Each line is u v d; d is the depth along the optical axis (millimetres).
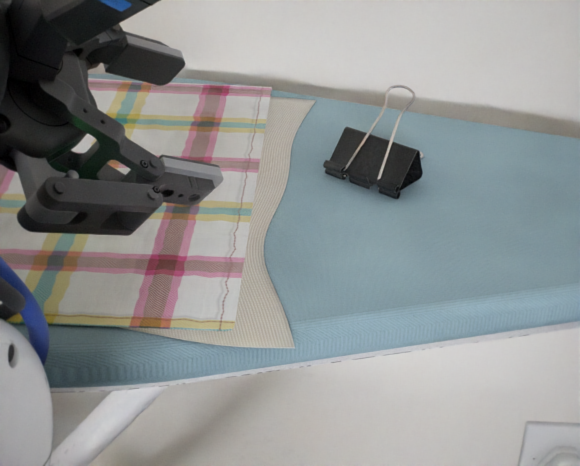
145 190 431
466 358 966
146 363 458
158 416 1021
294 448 1036
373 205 574
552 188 596
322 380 988
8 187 580
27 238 532
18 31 397
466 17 789
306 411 1009
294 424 1019
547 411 997
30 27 387
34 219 403
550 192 592
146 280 499
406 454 1034
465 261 524
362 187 592
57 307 478
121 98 692
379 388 990
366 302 490
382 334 484
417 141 648
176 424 1026
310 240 539
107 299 484
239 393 1001
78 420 1028
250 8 792
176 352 460
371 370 978
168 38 808
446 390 988
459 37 798
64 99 418
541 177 608
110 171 453
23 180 408
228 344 457
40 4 377
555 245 540
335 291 498
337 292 497
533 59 805
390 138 651
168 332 464
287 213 563
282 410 1010
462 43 800
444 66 811
